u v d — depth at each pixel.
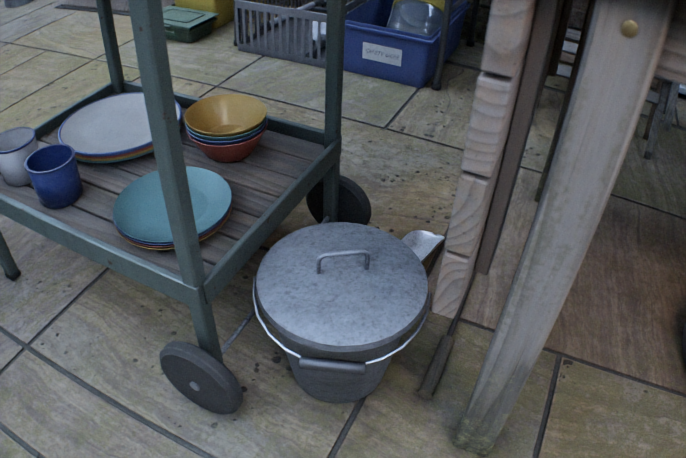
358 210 1.117
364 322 0.711
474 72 1.907
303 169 0.959
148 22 0.468
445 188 1.344
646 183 1.415
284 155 0.992
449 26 1.776
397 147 1.482
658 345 0.976
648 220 1.285
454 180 1.373
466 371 0.928
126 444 0.787
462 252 0.531
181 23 1.983
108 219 0.838
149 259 0.770
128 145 0.959
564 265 0.528
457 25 1.950
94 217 0.837
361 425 0.841
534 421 0.851
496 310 1.041
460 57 2.010
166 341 0.949
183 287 0.708
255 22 2.019
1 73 1.839
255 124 0.910
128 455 0.773
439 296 0.580
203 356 0.755
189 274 0.684
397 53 1.725
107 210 0.851
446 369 0.931
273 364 0.925
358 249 0.756
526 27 0.399
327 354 0.733
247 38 2.007
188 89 1.714
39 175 0.794
